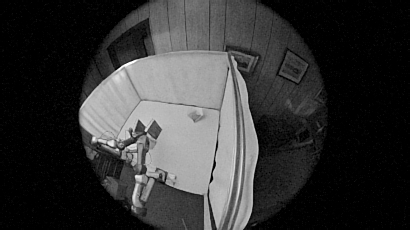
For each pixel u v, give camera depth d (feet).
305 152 3.905
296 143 3.044
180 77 2.843
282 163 4.067
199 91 3.185
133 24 1.310
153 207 2.511
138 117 3.484
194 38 2.038
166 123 3.301
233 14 1.211
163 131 3.067
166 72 2.738
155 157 2.406
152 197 3.009
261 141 2.882
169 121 3.364
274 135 2.342
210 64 2.307
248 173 0.372
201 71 2.533
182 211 2.669
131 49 3.814
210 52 1.928
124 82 2.846
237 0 0.774
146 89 3.598
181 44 2.230
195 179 2.042
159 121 3.358
